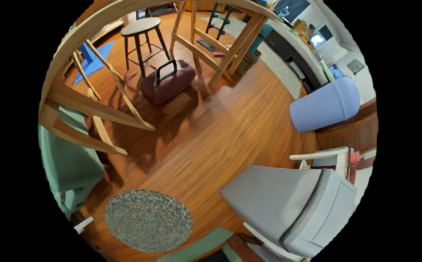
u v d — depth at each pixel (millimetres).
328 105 558
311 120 816
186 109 779
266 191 401
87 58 471
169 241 458
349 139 553
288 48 1230
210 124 798
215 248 515
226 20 646
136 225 435
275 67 1291
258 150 852
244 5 130
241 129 855
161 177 622
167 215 546
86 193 244
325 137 1068
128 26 340
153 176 609
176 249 437
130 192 521
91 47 203
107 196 437
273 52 1471
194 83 848
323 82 1062
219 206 660
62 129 68
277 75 1235
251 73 1069
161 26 971
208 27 825
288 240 97
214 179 707
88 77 564
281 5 1139
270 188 401
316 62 1010
